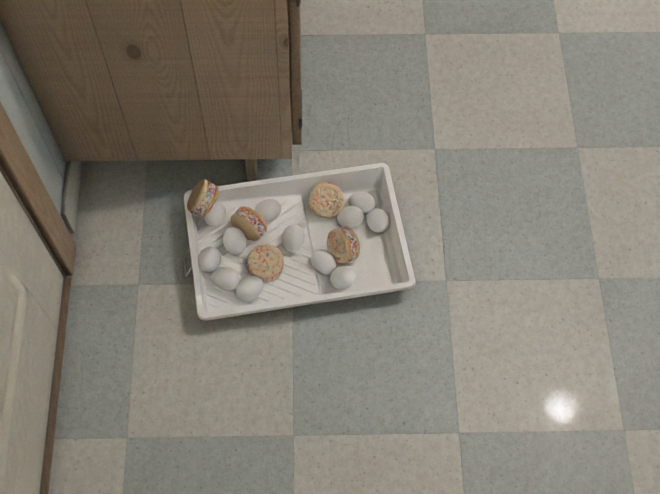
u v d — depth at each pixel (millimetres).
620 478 1679
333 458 1692
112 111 1692
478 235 1893
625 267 1864
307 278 1831
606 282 1849
